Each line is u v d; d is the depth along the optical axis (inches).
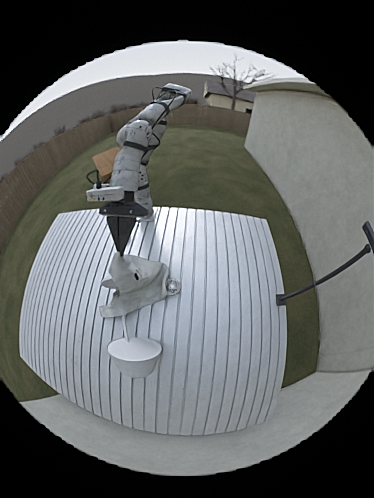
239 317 21.61
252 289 24.01
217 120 206.53
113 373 15.98
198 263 26.35
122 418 10.95
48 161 99.40
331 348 27.11
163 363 17.81
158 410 12.94
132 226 13.12
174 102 9.37
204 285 24.83
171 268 25.74
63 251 26.91
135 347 16.10
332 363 21.40
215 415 12.30
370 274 15.36
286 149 64.20
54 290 22.03
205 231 30.60
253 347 18.87
